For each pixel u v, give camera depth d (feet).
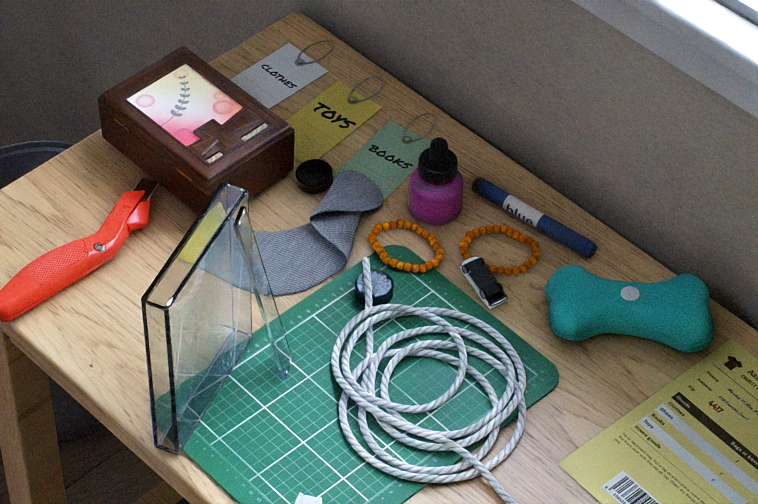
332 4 6.658
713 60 5.356
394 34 6.481
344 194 6.062
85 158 6.224
